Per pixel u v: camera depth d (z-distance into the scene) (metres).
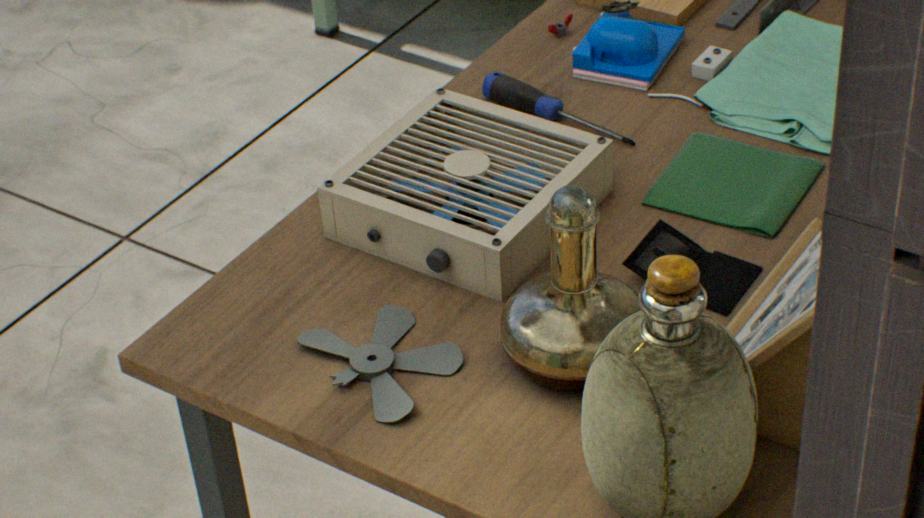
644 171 1.768
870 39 0.817
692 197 1.717
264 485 2.611
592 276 1.464
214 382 1.532
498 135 1.729
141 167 3.355
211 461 1.649
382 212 1.629
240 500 1.711
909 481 0.954
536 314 1.484
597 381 1.286
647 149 1.802
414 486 1.412
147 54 3.721
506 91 1.865
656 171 1.767
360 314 1.600
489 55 1.980
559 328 1.468
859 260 0.899
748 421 1.283
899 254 0.890
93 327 2.951
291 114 3.486
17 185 3.327
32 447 2.710
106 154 3.401
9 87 3.637
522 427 1.462
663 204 1.711
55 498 2.613
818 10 2.024
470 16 3.781
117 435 2.722
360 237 1.670
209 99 3.552
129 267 3.088
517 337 1.481
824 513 1.026
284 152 3.371
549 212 1.429
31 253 3.139
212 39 3.760
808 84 1.870
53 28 3.841
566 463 1.423
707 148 1.788
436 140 1.728
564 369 1.460
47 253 3.137
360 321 1.592
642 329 1.271
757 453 1.420
